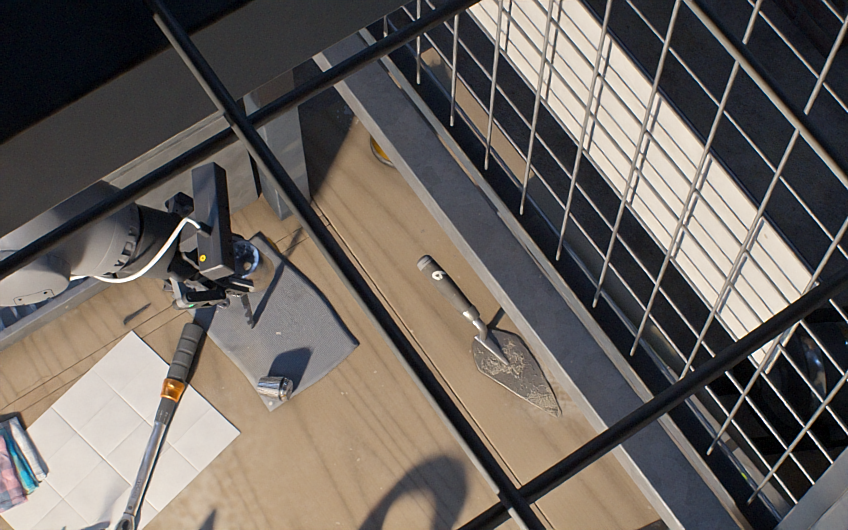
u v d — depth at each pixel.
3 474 1.946
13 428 1.981
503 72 3.274
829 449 2.923
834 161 0.320
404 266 2.089
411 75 1.308
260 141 0.321
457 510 1.955
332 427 1.997
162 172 0.322
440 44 3.300
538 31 1.049
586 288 1.231
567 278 1.235
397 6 0.389
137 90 0.348
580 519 1.952
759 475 1.954
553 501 1.961
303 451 1.984
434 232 2.109
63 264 1.503
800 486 2.918
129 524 1.927
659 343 2.048
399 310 2.063
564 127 1.078
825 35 3.240
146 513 1.947
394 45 0.335
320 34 0.377
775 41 3.314
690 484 1.121
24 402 2.006
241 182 2.056
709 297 1.044
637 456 1.130
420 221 2.116
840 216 3.147
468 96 2.194
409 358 0.301
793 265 0.904
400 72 1.309
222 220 1.609
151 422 1.996
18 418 1.997
